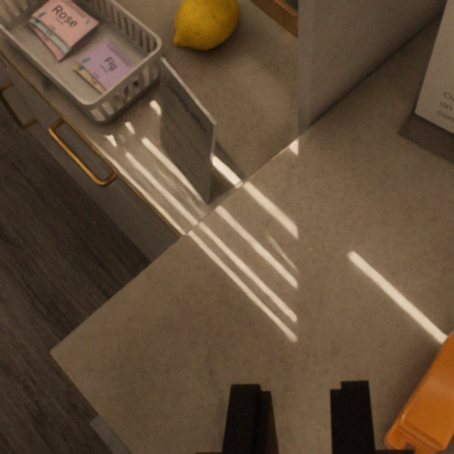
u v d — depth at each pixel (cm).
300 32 58.1
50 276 163.6
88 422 149.7
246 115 88.5
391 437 55.2
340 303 62.7
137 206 105.8
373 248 64.4
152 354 62.4
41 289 162.5
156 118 89.6
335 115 70.2
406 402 57.9
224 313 63.3
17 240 168.0
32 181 173.9
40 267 164.7
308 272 64.1
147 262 162.8
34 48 95.3
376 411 58.8
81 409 150.9
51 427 150.0
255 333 62.3
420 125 68.9
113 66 91.3
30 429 150.2
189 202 84.5
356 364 60.4
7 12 94.3
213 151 86.9
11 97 145.3
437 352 60.2
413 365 60.0
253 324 62.6
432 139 68.2
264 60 91.5
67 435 149.0
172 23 95.2
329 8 55.5
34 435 149.6
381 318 61.8
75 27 93.6
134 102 90.8
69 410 151.1
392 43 70.4
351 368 60.4
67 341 63.5
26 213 170.6
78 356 62.9
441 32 56.7
